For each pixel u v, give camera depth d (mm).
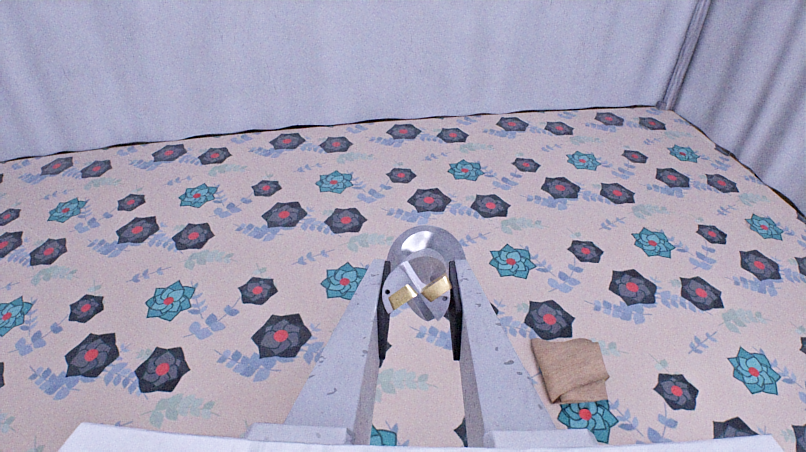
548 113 1033
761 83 818
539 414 84
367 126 972
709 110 964
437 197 779
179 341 547
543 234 708
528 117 1015
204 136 1479
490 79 976
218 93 890
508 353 103
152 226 716
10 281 615
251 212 745
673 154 905
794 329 558
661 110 1067
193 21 796
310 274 639
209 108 911
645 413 477
